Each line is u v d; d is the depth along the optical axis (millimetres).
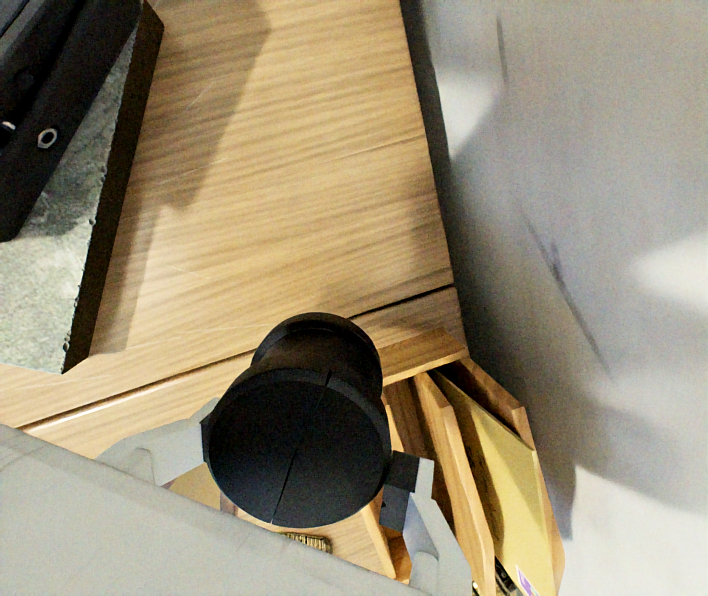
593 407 204
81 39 143
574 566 293
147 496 83
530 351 253
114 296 227
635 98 127
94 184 184
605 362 183
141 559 70
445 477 248
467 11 202
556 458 265
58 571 67
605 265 164
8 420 235
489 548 205
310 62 213
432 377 262
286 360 104
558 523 297
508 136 202
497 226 243
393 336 272
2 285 187
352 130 227
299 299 250
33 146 154
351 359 127
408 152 238
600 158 148
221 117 212
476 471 245
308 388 97
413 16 264
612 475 207
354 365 125
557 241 190
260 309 247
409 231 252
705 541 158
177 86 203
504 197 224
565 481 263
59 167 179
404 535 105
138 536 74
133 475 100
